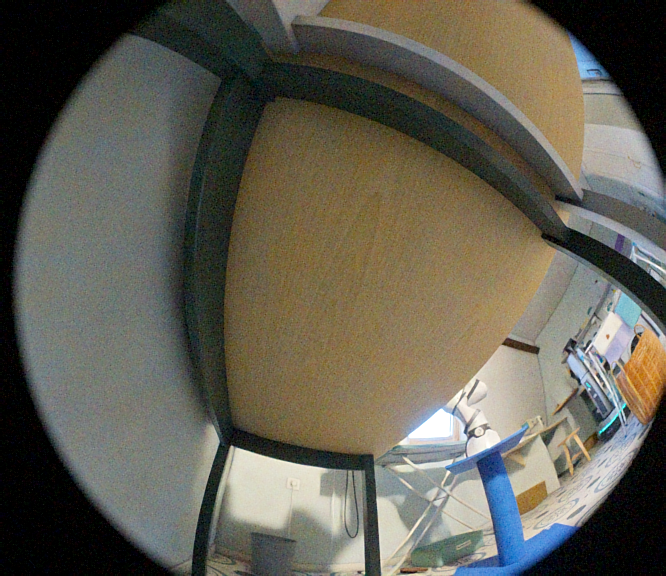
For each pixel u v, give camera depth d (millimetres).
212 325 291
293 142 222
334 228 274
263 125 207
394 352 375
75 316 69
